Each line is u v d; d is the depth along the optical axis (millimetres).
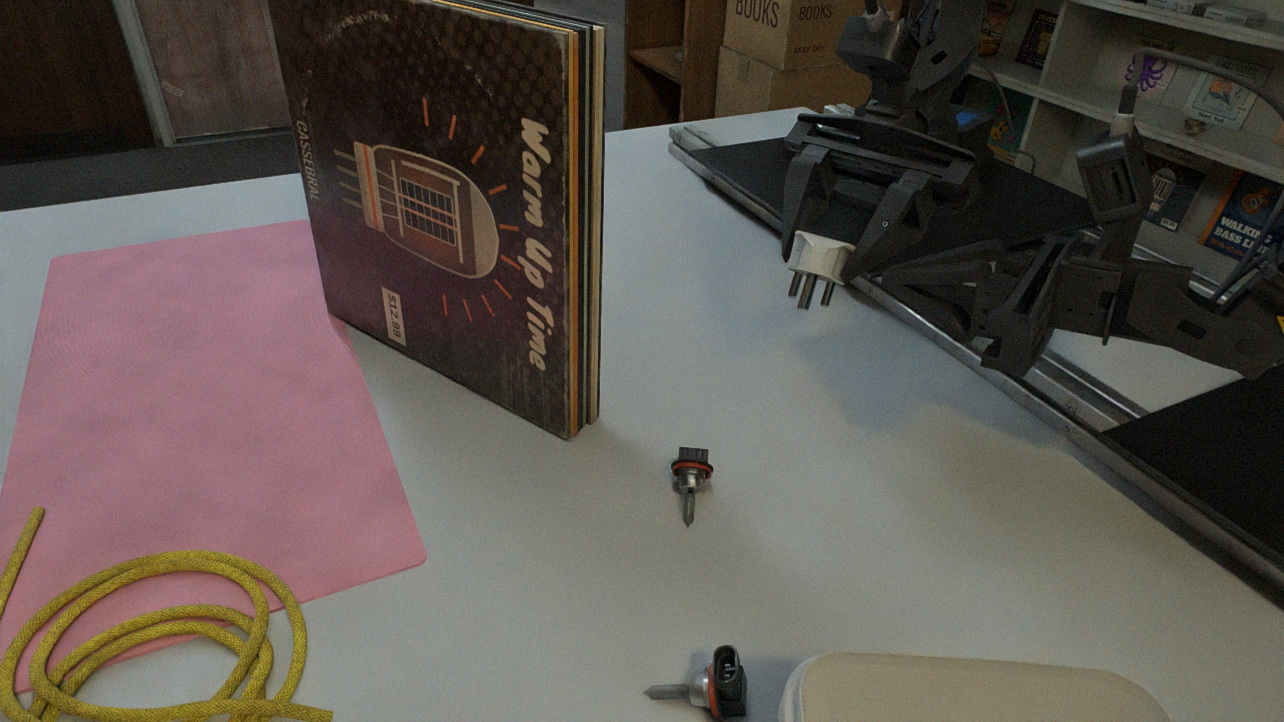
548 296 600
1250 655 515
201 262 890
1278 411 653
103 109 3092
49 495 593
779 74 2380
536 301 611
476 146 577
